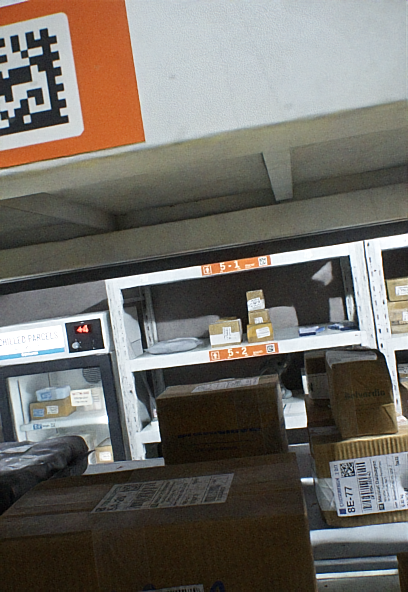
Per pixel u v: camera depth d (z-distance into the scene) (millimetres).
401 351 3145
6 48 177
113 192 530
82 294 3418
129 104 171
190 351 2742
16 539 496
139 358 2760
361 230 1119
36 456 1079
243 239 637
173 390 1154
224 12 166
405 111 167
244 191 639
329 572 690
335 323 3067
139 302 3366
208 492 542
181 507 516
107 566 484
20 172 179
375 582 635
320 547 734
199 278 3254
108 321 2820
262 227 633
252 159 469
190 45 168
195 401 1061
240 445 1049
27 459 1071
